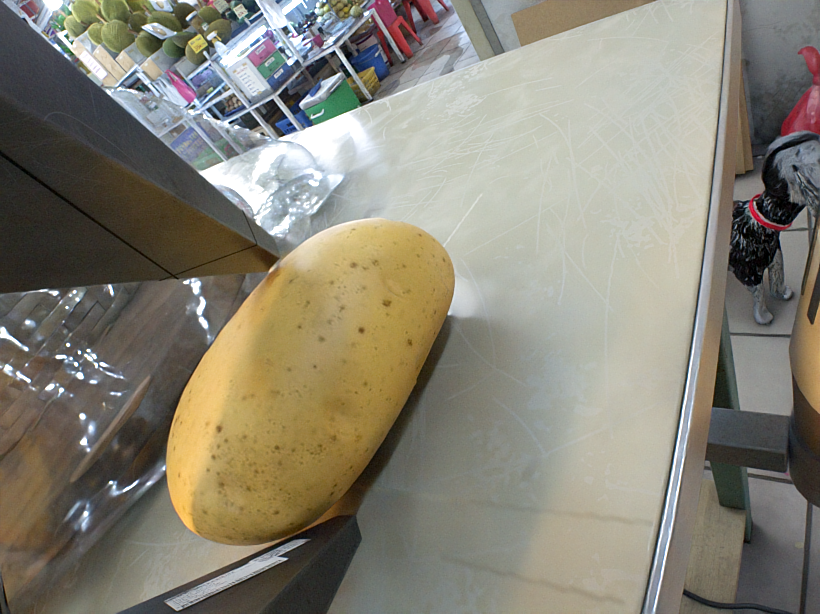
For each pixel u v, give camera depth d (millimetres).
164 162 88
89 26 3482
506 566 104
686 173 153
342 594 120
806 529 677
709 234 133
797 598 629
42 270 96
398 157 287
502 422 129
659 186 155
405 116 329
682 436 102
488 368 144
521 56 293
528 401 129
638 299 131
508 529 109
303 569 86
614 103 202
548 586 96
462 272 181
